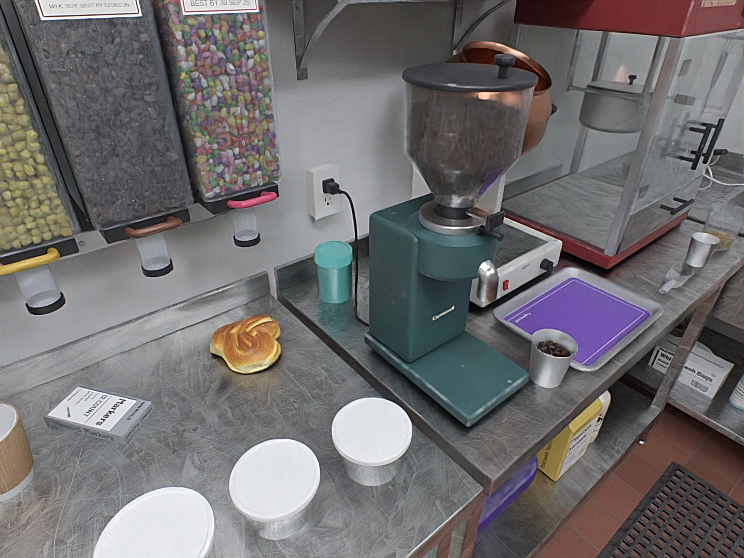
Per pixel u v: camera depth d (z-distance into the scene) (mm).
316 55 951
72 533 636
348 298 1097
